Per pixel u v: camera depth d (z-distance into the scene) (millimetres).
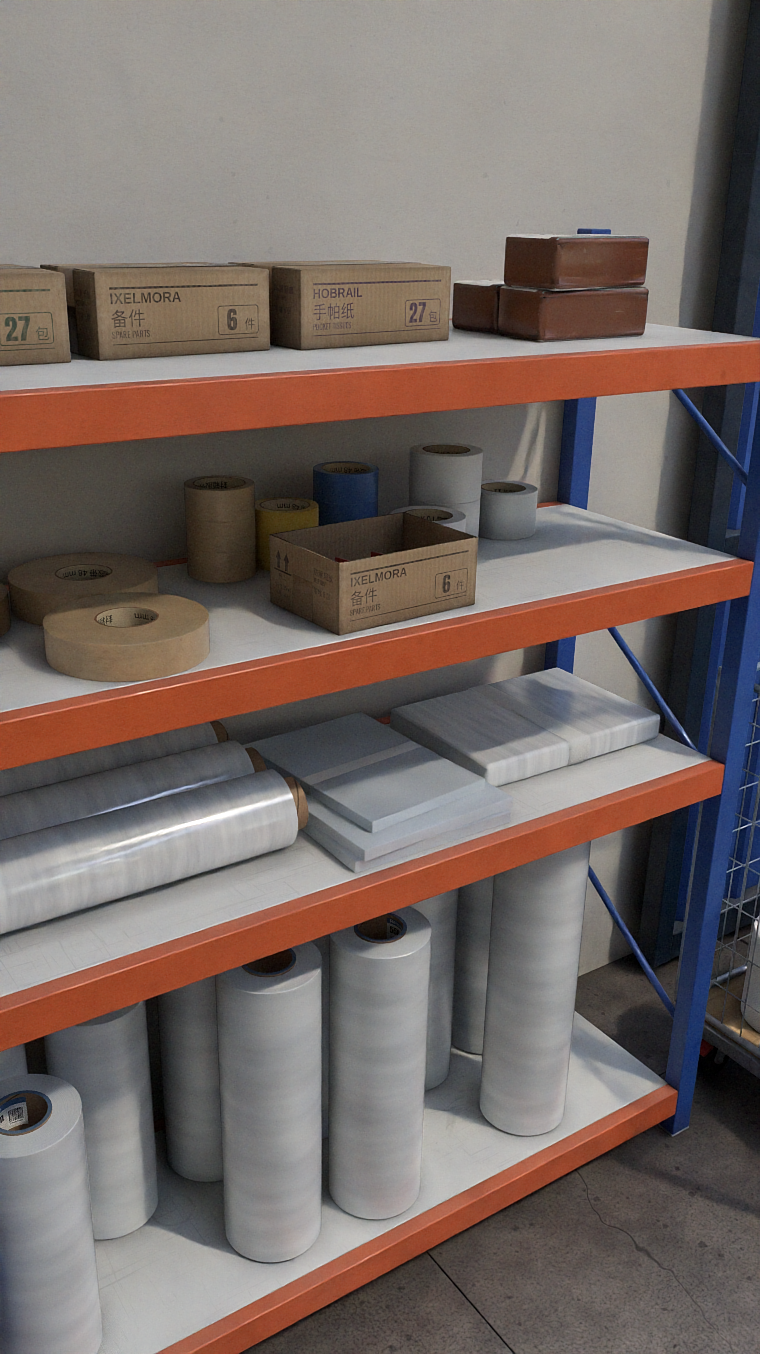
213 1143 2157
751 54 2244
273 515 1875
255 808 1766
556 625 1803
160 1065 2326
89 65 1664
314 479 1951
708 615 2649
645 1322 2077
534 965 2166
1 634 1604
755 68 2243
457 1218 2155
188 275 1523
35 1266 1713
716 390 2466
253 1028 1845
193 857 1714
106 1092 1949
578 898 2143
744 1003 2480
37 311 1427
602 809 2008
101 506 1885
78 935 1627
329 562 1614
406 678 2359
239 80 1789
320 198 1924
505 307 1827
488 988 2268
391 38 1904
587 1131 2334
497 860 1900
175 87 1740
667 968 3040
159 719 1465
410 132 1976
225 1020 1871
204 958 1628
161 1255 2040
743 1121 2538
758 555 2022
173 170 1777
